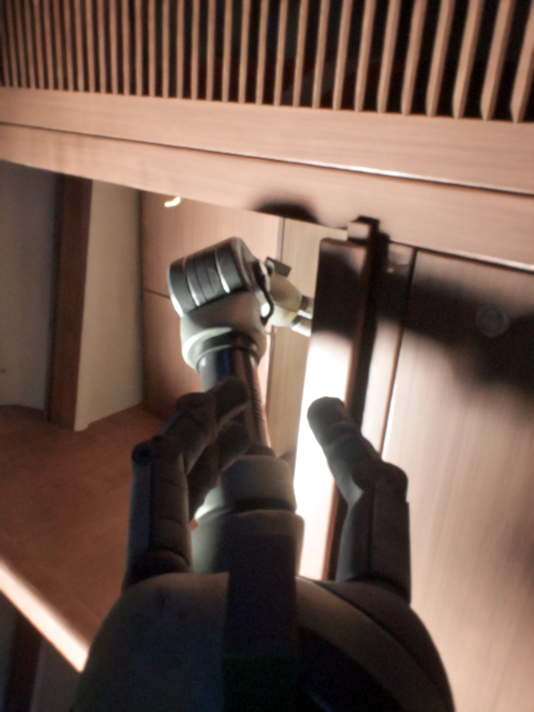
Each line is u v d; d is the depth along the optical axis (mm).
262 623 113
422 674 132
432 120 437
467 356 465
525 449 454
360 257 486
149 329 1401
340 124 486
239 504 412
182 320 534
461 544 512
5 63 776
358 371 537
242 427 259
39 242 1362
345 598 144
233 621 113
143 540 167
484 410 468
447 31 415
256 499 413
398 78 545
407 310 490
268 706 114
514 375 445
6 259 1385
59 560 1008
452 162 435
